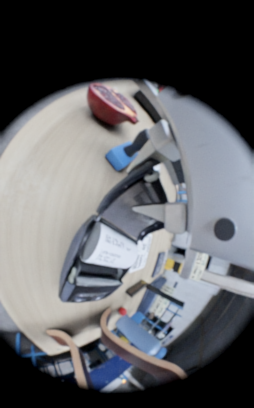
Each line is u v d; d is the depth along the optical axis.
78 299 0.069
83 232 0.057
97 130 0.063
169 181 0.278
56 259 0.076
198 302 1.995
